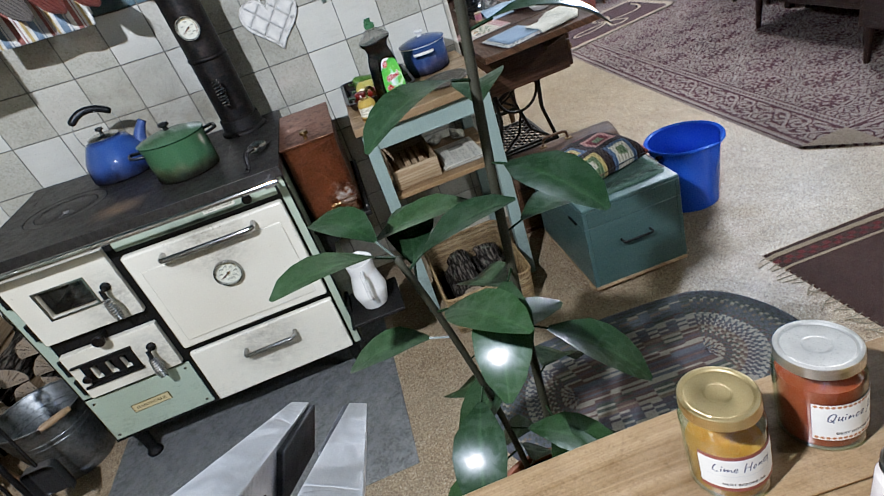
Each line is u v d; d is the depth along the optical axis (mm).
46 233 1774
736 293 1938
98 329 1848
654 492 656
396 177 2120
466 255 2359
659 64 3715
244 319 1904
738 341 1773
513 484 710
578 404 1744
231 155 1923
